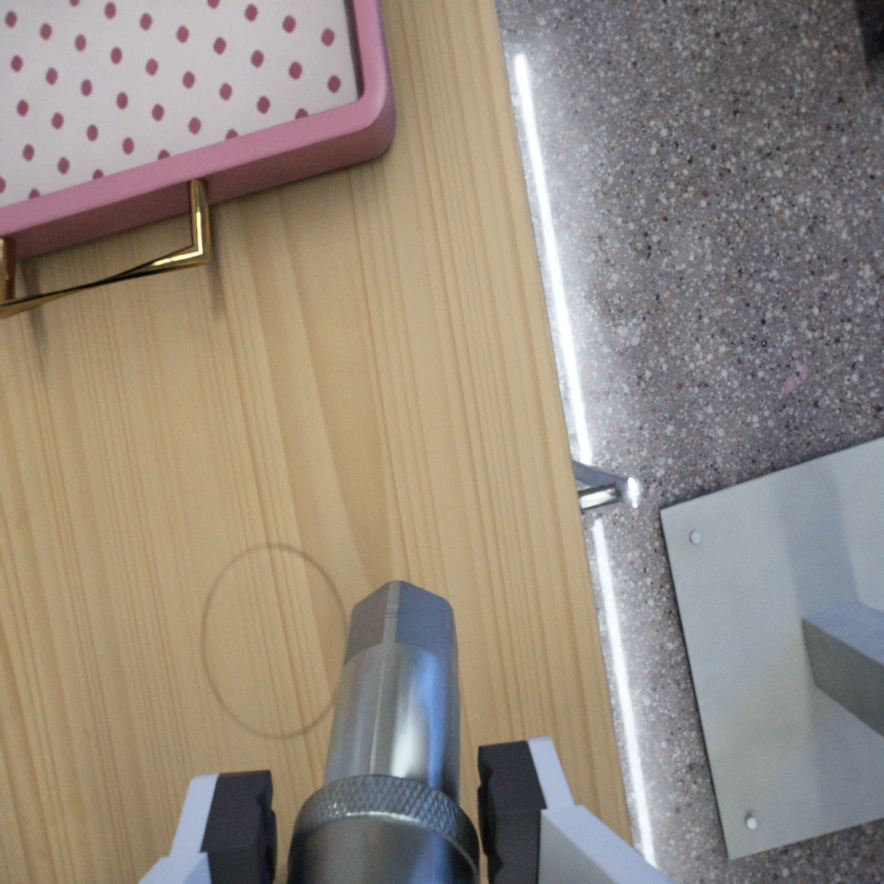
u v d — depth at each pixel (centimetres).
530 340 24.0
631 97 111.3
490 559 24.3
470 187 24.1
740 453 110.7
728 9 109.5
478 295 24.1
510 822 10.8
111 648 25.8
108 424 25.6
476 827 24.5
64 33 24.8
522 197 23.9
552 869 10.7
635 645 113.0
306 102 23.9
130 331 25.4
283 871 25.3
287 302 24.8
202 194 22.1
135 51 24.5
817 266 108.9
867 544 107.7
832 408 109.1
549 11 112.4
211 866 10.3
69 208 22.4
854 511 107.8
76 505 25.8
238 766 25.4
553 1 112.3
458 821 11.4
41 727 26.1
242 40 24.1
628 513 112.7
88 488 25.7
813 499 108.4
